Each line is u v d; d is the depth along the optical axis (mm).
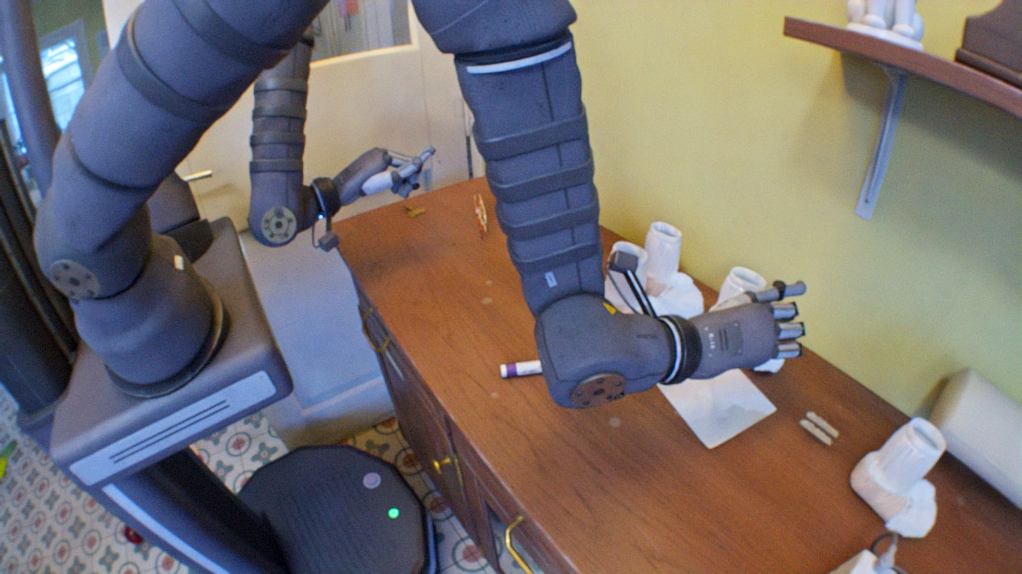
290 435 1236
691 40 503
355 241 793
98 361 345
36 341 275
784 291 382
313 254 1039
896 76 271
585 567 306
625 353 306
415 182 659
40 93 240
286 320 1071
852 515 292
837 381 443
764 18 399
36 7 1546
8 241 254
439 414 609
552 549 335
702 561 295
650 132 637
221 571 544
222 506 647
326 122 896
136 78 148
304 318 1103
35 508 843
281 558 786
